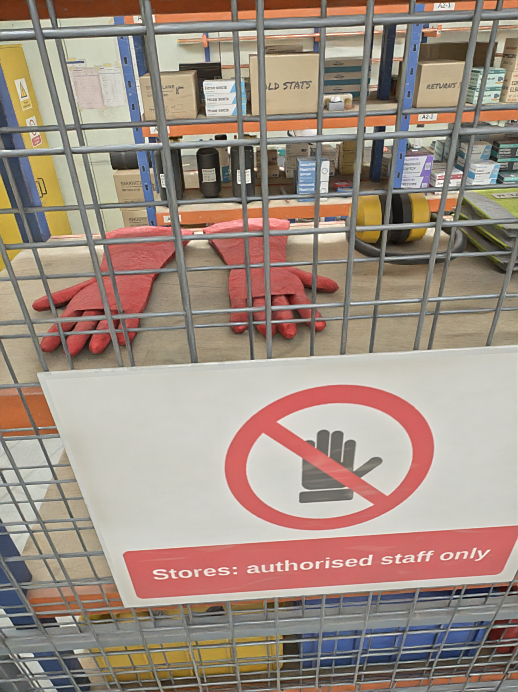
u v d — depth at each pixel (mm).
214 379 319
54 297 578
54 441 2578
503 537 440
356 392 331
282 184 2335
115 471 364
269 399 331
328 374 321
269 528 414
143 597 466
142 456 356
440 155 2505
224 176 2371
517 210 642
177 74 1808
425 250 703
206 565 441
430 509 410
